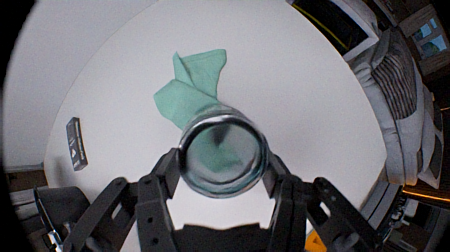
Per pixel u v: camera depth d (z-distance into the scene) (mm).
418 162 533
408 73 484
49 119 229
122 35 331
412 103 475
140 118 315
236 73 342
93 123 299
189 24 348
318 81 359
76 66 268
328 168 338
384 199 836
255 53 351
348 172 342
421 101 531
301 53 364
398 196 651
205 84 313
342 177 339
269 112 339
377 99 920
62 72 209
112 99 312
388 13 794
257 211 315
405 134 632
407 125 578
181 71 304
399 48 506
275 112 340
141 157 307
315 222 57
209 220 305
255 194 319
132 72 323
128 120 312
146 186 56
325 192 57
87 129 294
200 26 349
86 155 286
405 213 439
